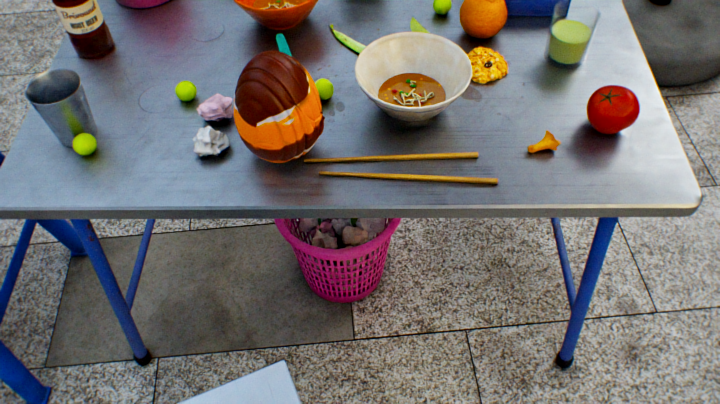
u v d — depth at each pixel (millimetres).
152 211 788
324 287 1298
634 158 804
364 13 1018
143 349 1177
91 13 921
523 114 861
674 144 817
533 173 794
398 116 822
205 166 822
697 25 1624
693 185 774
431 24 993
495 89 894
